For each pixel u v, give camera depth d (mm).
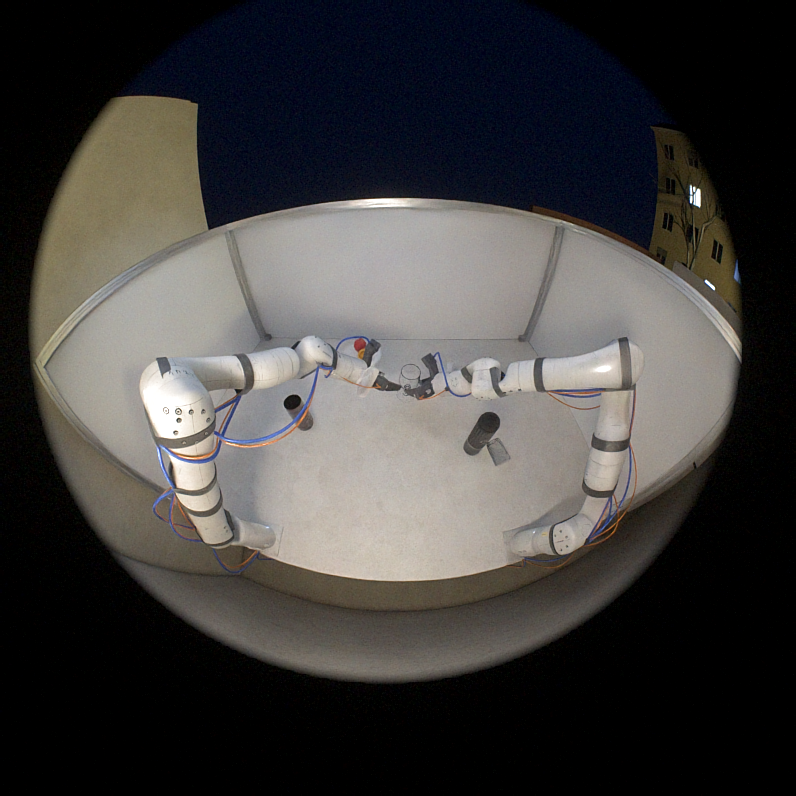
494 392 412
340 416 861
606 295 569
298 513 504
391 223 910
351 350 1187
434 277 1056
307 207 835
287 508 513
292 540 415
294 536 429
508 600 318
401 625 281
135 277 397
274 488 569
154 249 517
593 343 654
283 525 456
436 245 959
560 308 900
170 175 473
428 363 606
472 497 543
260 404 892
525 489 521
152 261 455
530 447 659
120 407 297
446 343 1255
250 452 678
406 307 1169
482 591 491
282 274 1078
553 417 750
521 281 1026
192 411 157
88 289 200
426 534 454
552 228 828
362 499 568
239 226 872
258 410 862
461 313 1172
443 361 1128
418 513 520
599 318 618
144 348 455
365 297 1144
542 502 456
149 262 441
